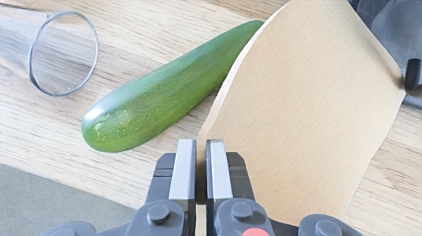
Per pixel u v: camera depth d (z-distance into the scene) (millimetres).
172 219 65
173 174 84
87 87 274
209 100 271
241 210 66
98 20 293
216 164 89
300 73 169
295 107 164
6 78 276
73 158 256
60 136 261
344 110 196
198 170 101
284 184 168
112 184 250
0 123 264
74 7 297
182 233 63
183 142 103
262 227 64
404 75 255
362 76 213
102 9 297
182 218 66
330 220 66
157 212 65
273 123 154
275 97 151
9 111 267
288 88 160
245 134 145
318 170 181
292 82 163
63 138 261
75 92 272
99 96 272
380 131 218
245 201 72
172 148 259
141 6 298
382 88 222
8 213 1090
